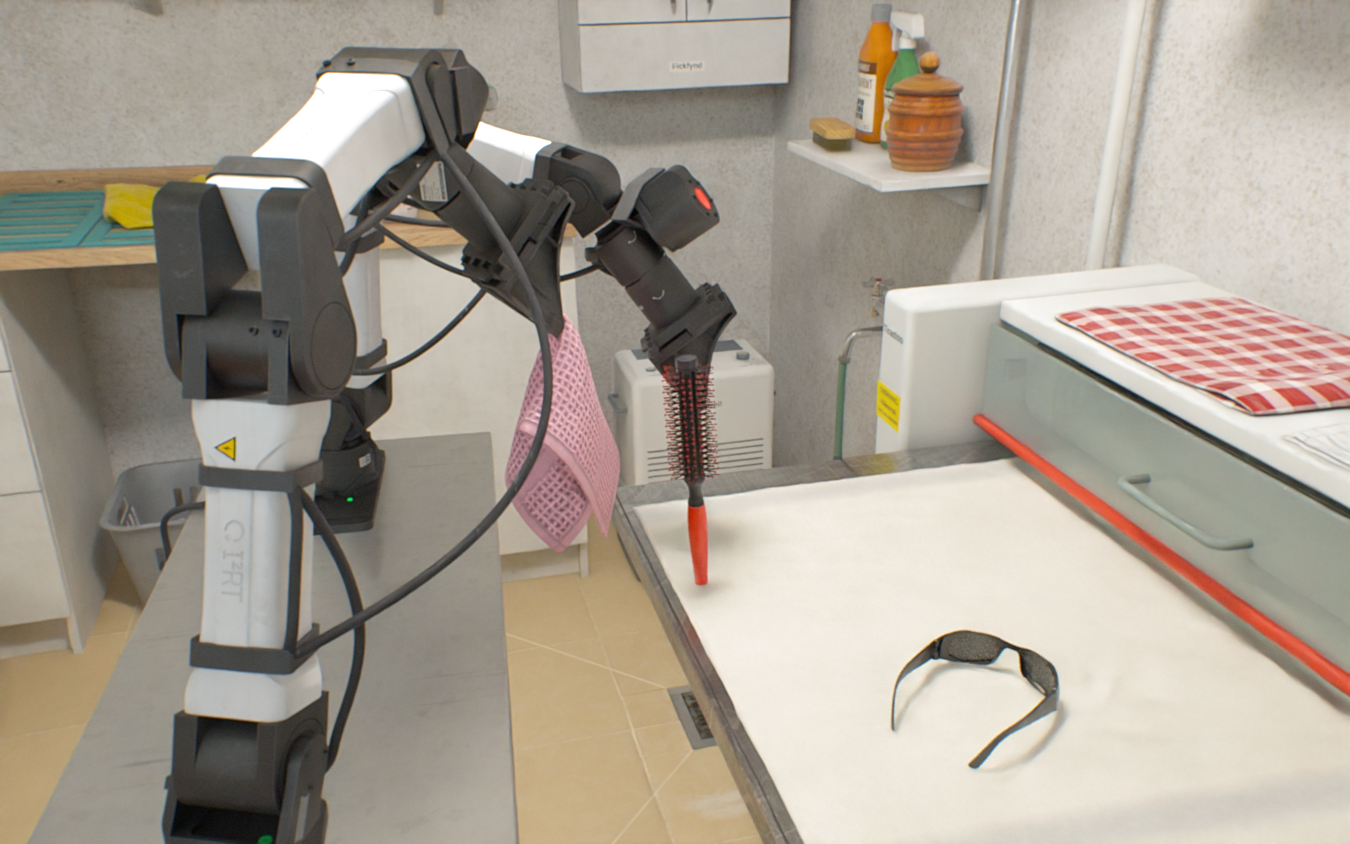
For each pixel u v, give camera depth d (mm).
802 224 2978
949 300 1446
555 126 2963
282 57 2756
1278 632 1040
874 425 2670
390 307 2453
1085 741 961
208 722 728
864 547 1260
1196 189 1577
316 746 739
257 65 2750
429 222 1144
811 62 2812
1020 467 1444
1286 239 1440
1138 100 1672
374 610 730
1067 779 919
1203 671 1052
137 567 2656
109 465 2986
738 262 3223
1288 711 1001
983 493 1379
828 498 1372
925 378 1471
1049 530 1294
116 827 859
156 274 2865
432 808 862
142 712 980
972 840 860
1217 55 1522
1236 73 1493
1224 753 951
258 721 729
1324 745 962
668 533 1298
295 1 2721
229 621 710
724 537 1288
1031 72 1918
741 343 2807
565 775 2175
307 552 742
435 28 2812
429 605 1120
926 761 939
